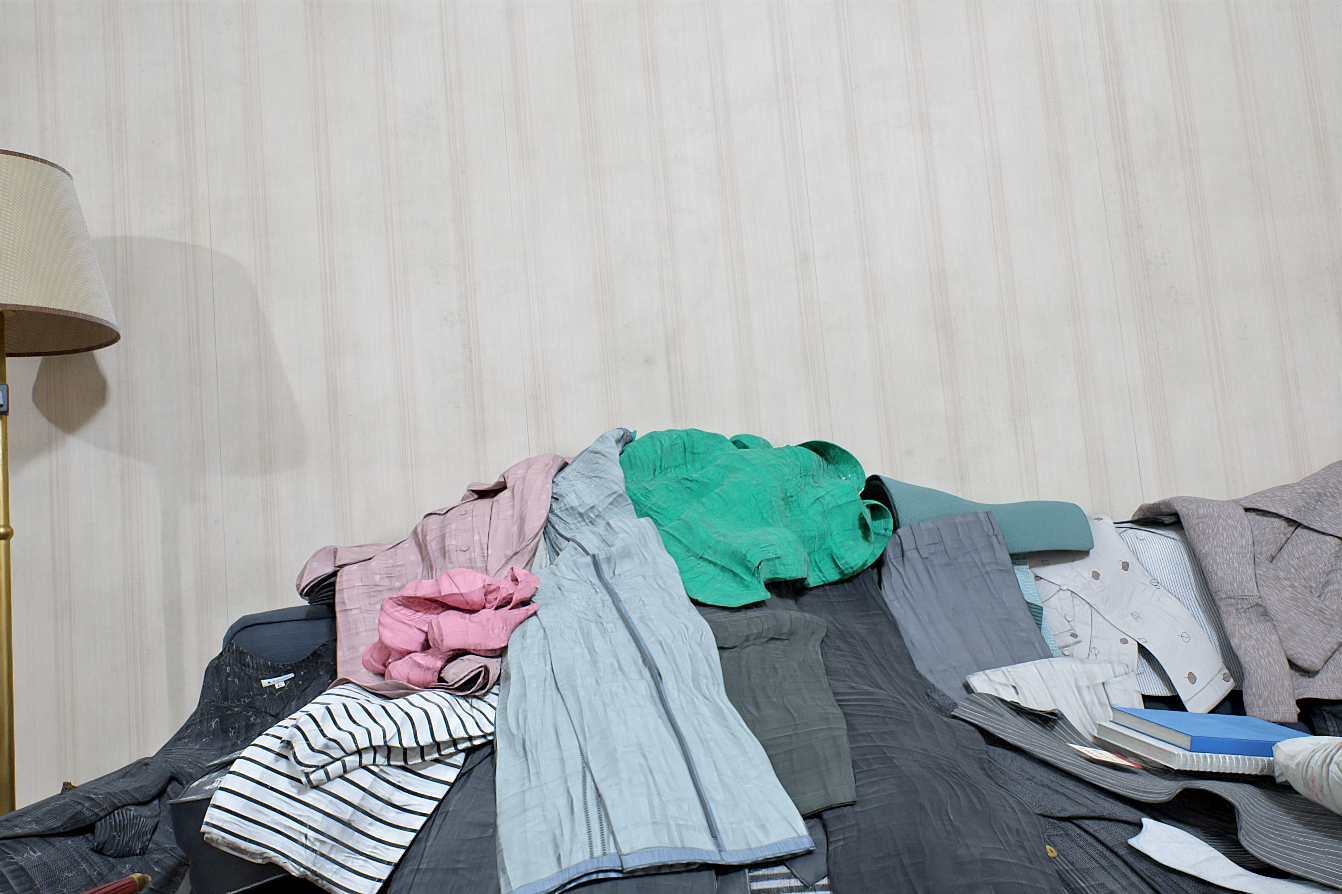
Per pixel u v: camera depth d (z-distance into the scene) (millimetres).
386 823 1059
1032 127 1961
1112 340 1923
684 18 1971
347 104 1943
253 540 1859
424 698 1116
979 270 1932
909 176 1947
